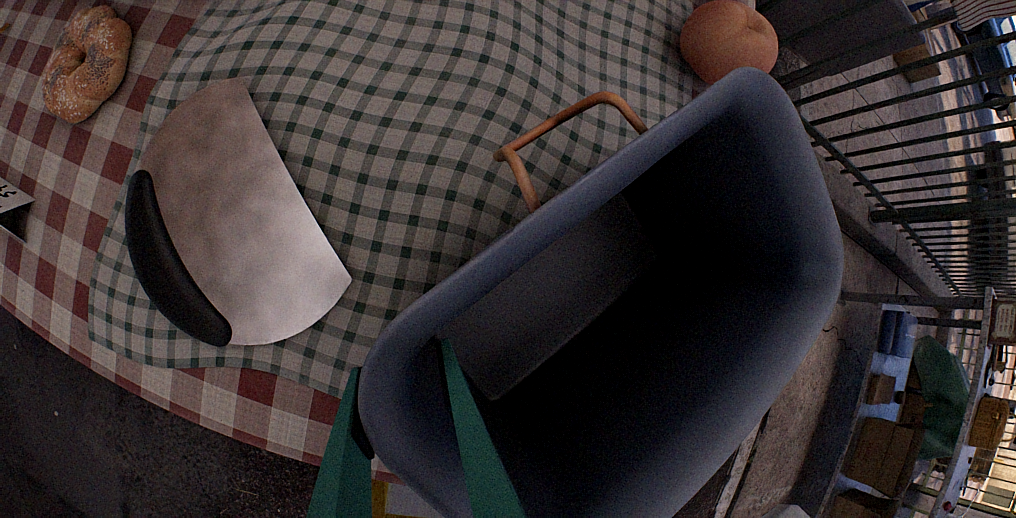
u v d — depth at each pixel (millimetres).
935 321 1397
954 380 1617
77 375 573
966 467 865
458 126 247
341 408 94
